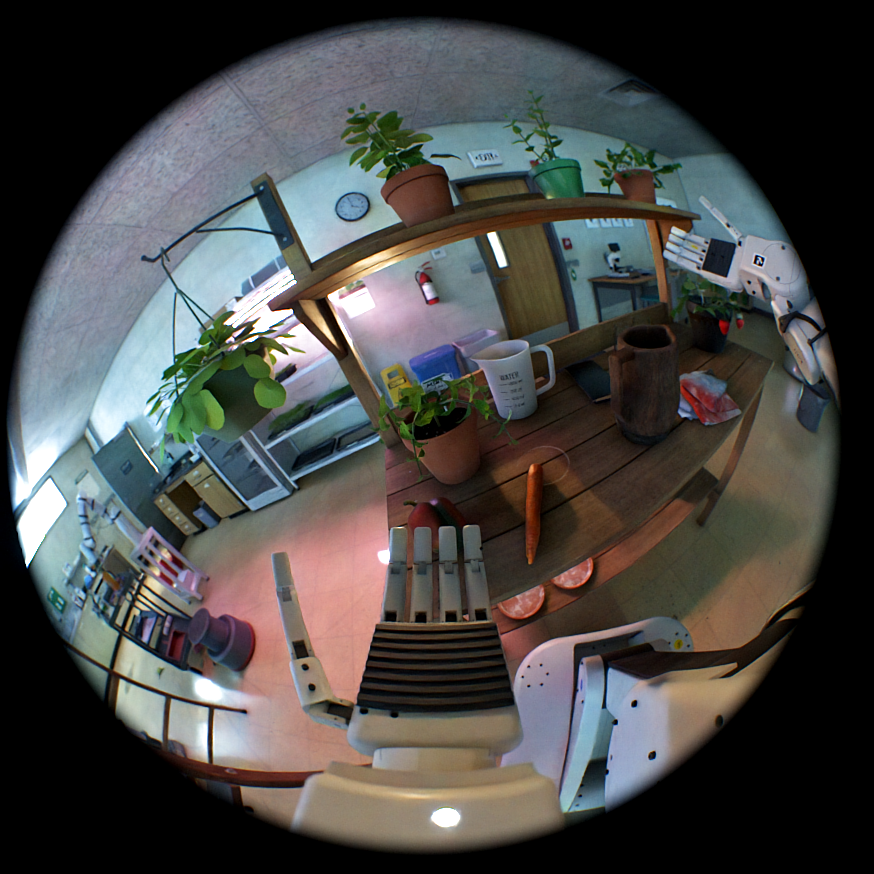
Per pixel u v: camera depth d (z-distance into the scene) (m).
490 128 1.215
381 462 2.212
